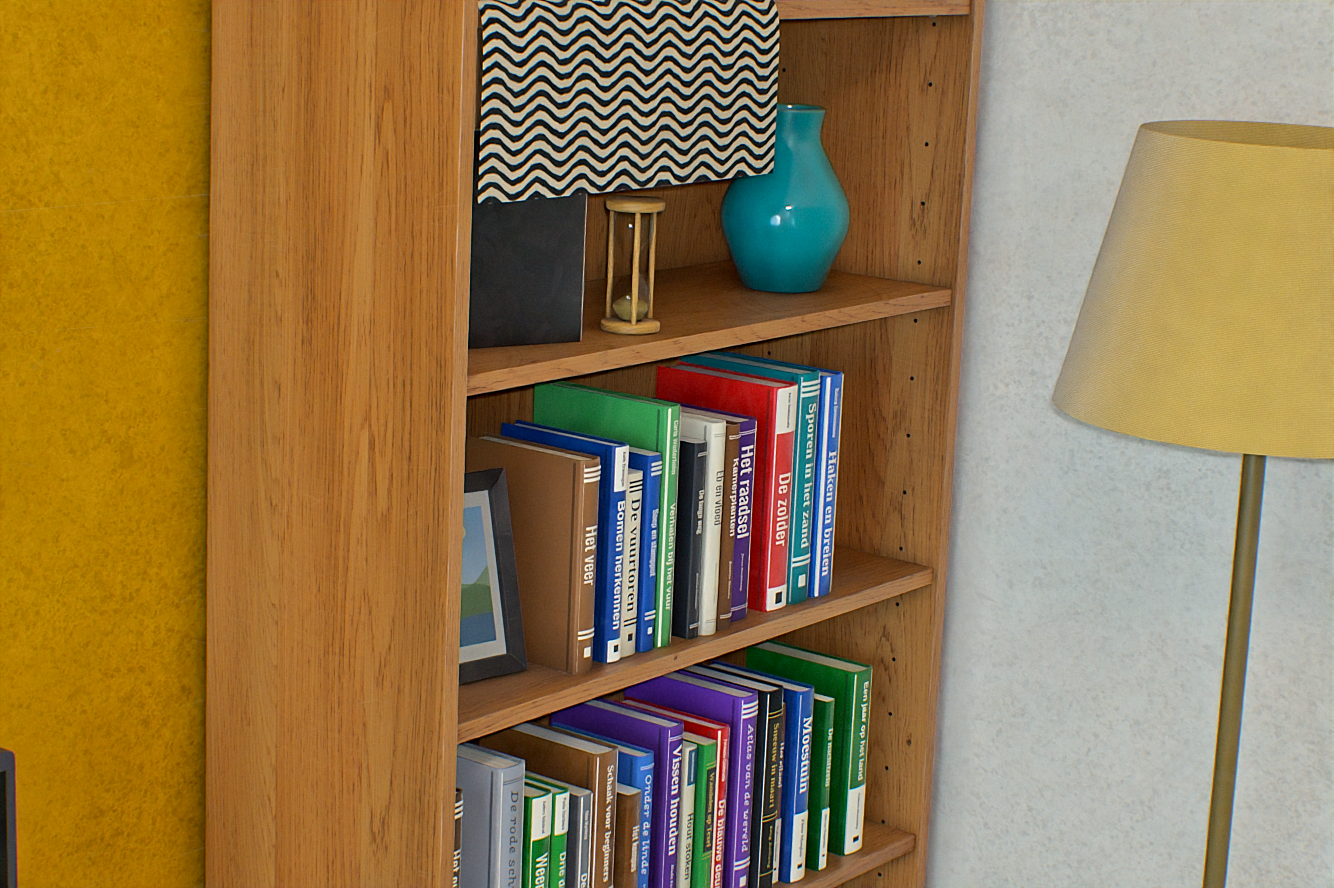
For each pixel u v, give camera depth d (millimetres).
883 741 2993
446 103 2189
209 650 2466
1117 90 2752
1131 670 2838
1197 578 2774
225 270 2381
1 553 2273
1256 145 2273
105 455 2348
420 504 2271
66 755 2368
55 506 2312
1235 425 2267
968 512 2938
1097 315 2383
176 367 2398
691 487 2574
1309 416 2258
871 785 3012
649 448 2541
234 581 2431
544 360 2336
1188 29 2693
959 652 2971
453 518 2257
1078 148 2790
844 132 2912
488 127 2205
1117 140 2761
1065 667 2888
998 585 2927
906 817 2988
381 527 2304
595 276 2808
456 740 2308
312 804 2409
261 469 2388
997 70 2837
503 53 2205
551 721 2710
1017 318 2865
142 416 2375
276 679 2415
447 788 2308
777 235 2728
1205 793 2803
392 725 2330
